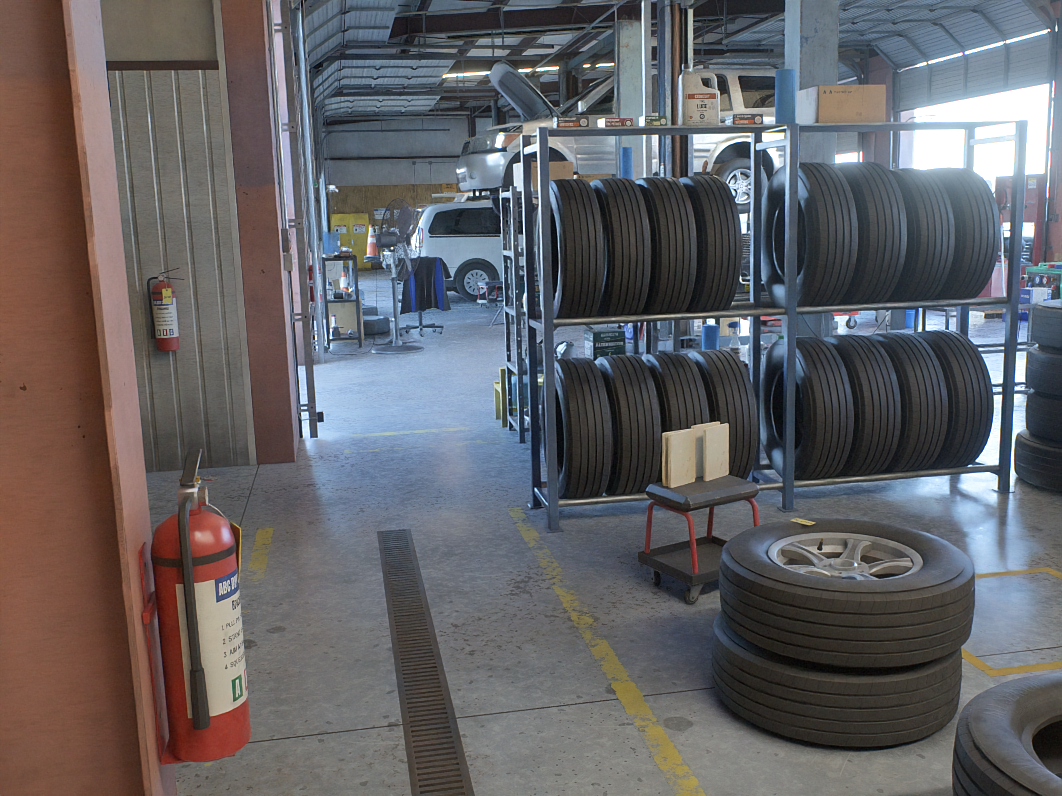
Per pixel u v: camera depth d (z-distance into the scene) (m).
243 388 6.271
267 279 6.193
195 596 1.609
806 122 4.994
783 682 2.836
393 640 3.651
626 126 4.627
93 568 1.632
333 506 5.382
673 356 4.974
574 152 12.902
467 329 13.584
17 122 1.507
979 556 4.325
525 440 6.811
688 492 3.891
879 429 4.934
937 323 12.635
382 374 9.890
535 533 4.820
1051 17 12.788
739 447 4.828
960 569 2.870
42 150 1.519
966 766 1.982
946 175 4.997
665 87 10.516
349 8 12.441
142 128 5.926
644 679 3.286
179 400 6.219
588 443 4.688
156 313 5.985
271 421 6.335
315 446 6.826
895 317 7.577
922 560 3.016
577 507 5.226
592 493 4.857
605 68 25.357
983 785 1.915
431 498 5.477
